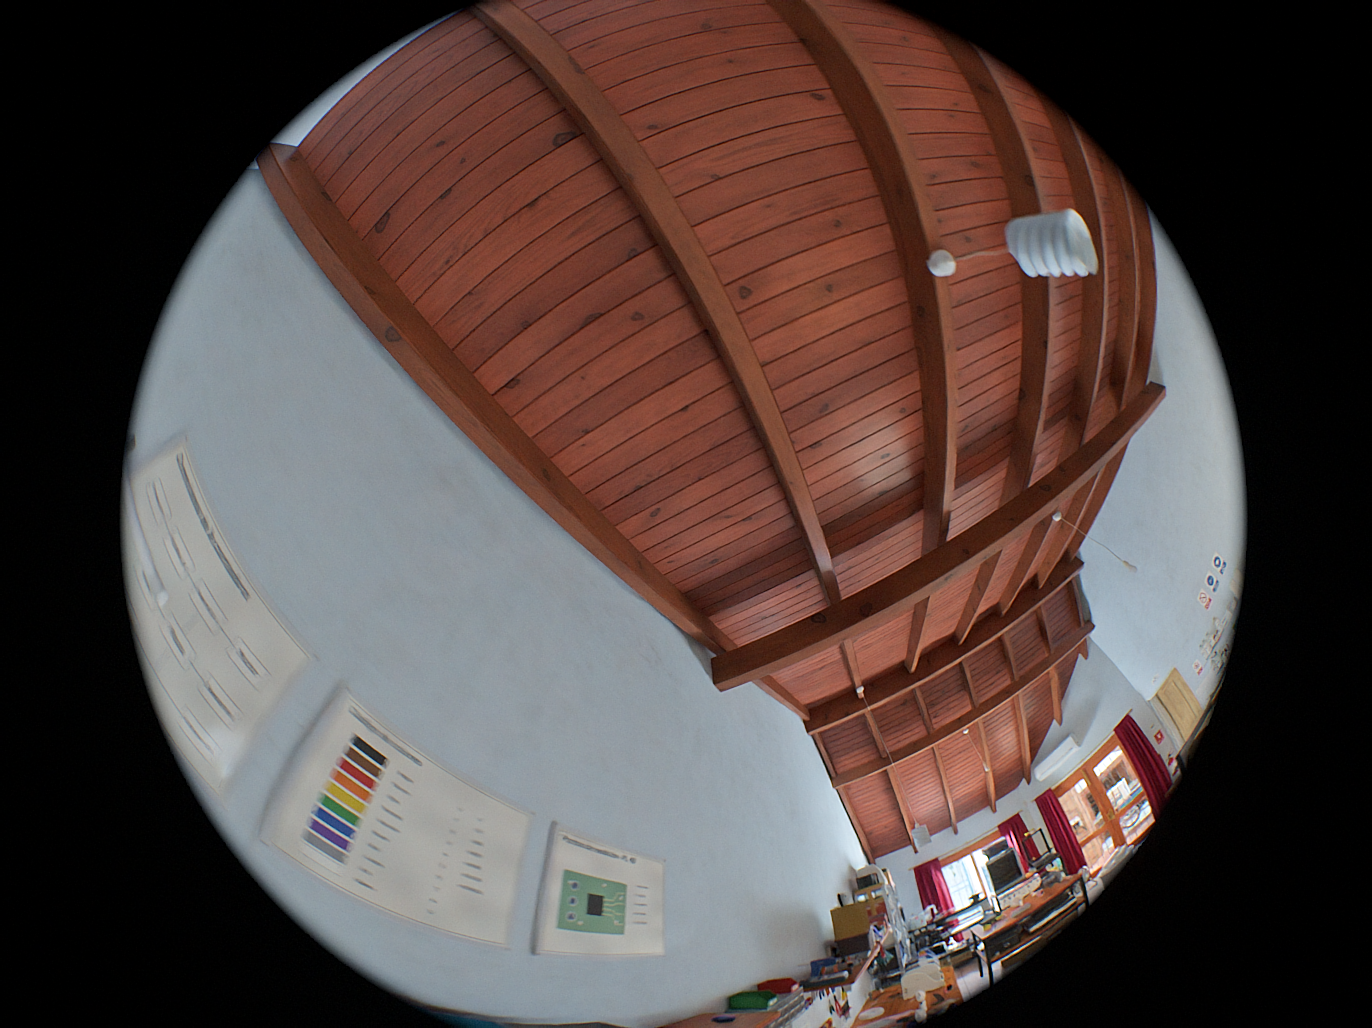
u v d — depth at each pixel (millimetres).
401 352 670
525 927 302
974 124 402
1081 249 267
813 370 1094
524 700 688
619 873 563
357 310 555
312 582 364
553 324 866
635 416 1111
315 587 367
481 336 836
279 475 348
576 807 617
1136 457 1564
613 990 268
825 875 1665
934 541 1720
